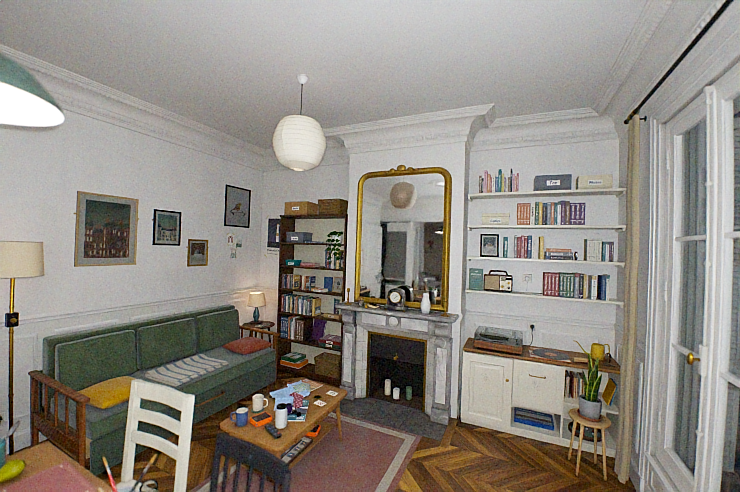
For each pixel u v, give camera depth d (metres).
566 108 2.727
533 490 2.112
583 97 2.516
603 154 2.862
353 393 3.360
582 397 2.380
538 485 2.159
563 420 2.871
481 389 2.840
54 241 2.484
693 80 1.574
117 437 2.133
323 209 3.833
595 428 2.361
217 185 3.913
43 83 2.341
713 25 1.393
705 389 1.462
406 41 1.922
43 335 2.428
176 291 3.458
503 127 3.140
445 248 3.085
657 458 1.931
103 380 2.511
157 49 2.050
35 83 0.732
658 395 1.966
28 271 2.086
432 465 2.357
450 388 3.038
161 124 3.198
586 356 2.766
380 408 3.201
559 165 3.016
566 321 2.951
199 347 3.344
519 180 3.166
